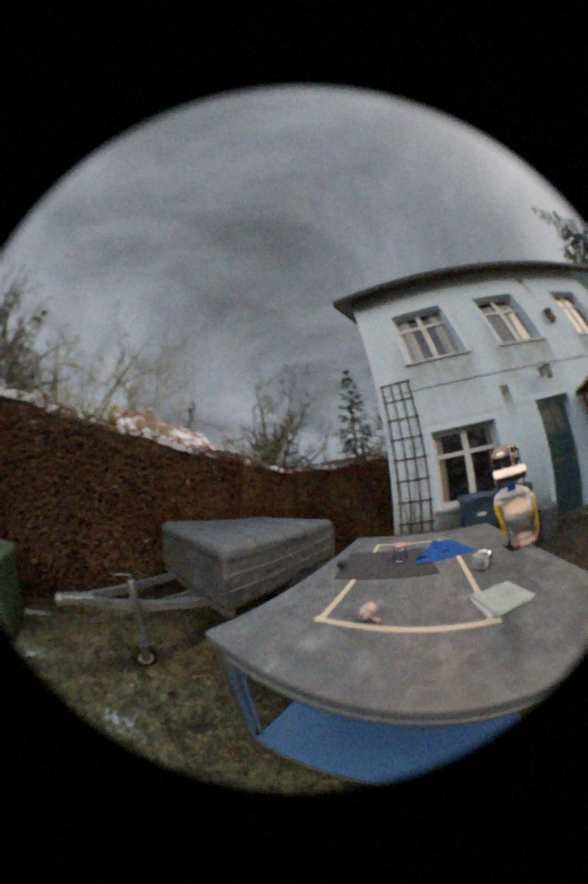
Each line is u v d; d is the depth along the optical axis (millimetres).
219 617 1124
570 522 783
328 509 3277
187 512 1870
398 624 282
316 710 234
